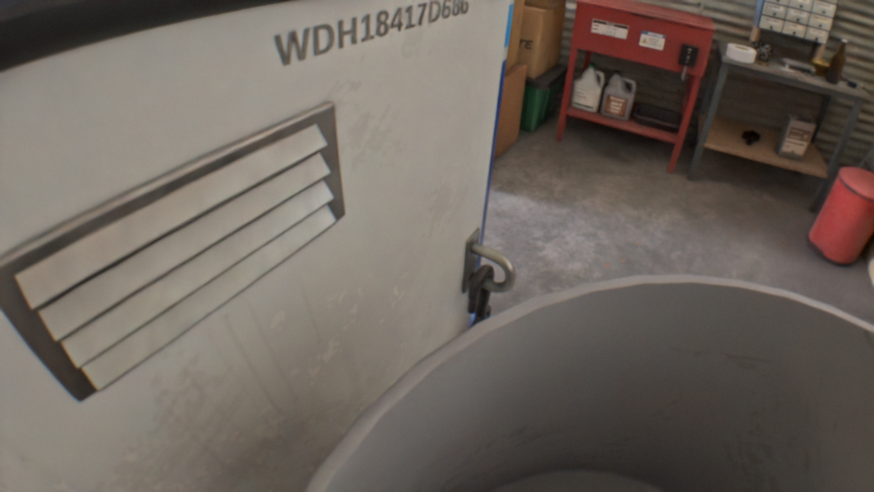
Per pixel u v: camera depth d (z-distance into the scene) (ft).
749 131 7.236
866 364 0.457
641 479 0.822
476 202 1.163
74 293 0.213
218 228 0.371
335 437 0.688
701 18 7.158
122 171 0.282
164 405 0.307
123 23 0.238
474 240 1.197
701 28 6.356
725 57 6.295
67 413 0.168
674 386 0.699
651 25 6.716
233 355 0.426
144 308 0.283
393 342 0.870
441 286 1.068
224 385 0.408
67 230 0.218
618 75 7.667
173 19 0.290
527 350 0.579
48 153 0.208
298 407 0.565
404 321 0.902
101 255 0.240
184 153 0.348
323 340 0.617
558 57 8.900
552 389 0.670
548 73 8.480
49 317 0.178
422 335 1.022
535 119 8.309
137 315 0.273
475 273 1.220
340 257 0.631
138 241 0.277
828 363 0.515
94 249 0.237
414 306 0.936
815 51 6.679
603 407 0.741
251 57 0.409
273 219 0.454
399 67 0.679
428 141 0.828
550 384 0.658
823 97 7.166
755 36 6.934
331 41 0.518
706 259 5.142
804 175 7.538
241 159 0.404
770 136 7.374
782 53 7.361
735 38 7.753
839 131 7.161
